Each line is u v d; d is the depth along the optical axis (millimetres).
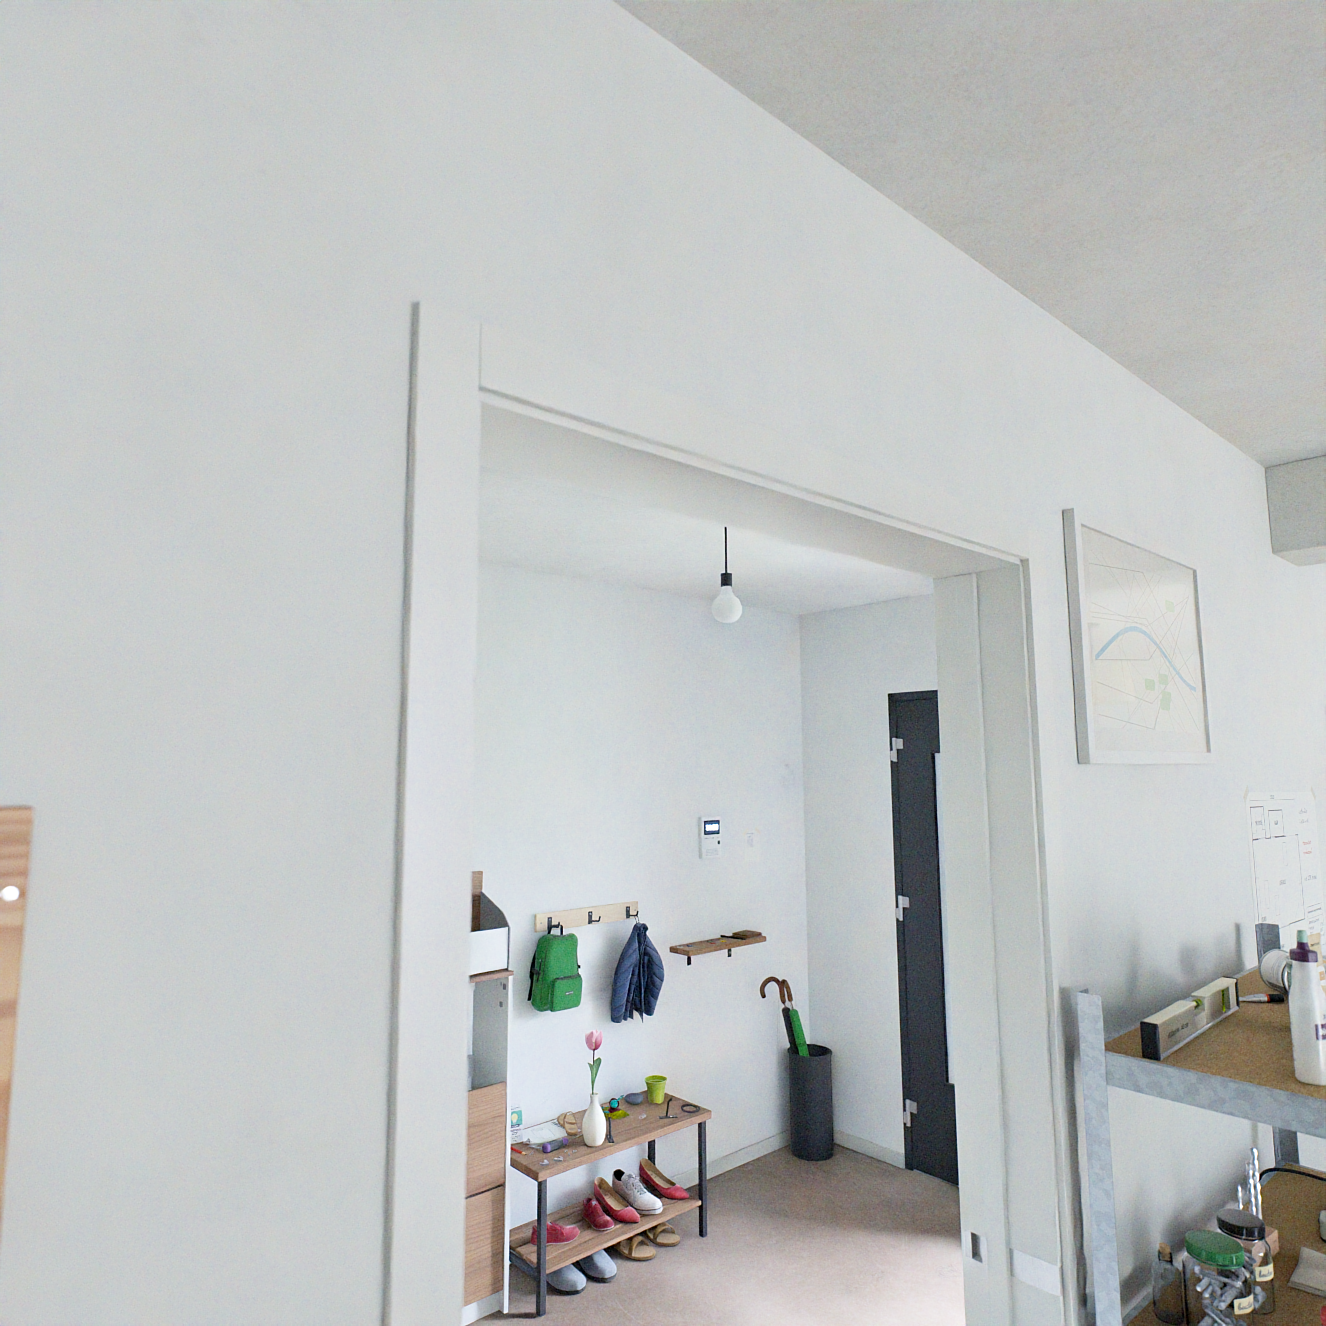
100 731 578
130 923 579
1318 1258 1475
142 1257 566
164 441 620
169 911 594
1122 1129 1497
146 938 584
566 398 843
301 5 717
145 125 631
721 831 4244
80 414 588
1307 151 1189
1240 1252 1287
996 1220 1377
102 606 586
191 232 645
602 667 3862
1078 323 1647
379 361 733
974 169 1222
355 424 714
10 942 524
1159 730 1736
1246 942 1991
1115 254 1426
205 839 613
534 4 879
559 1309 3017
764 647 4572
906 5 958
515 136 848
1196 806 1866
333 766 676
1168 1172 1602
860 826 4388
